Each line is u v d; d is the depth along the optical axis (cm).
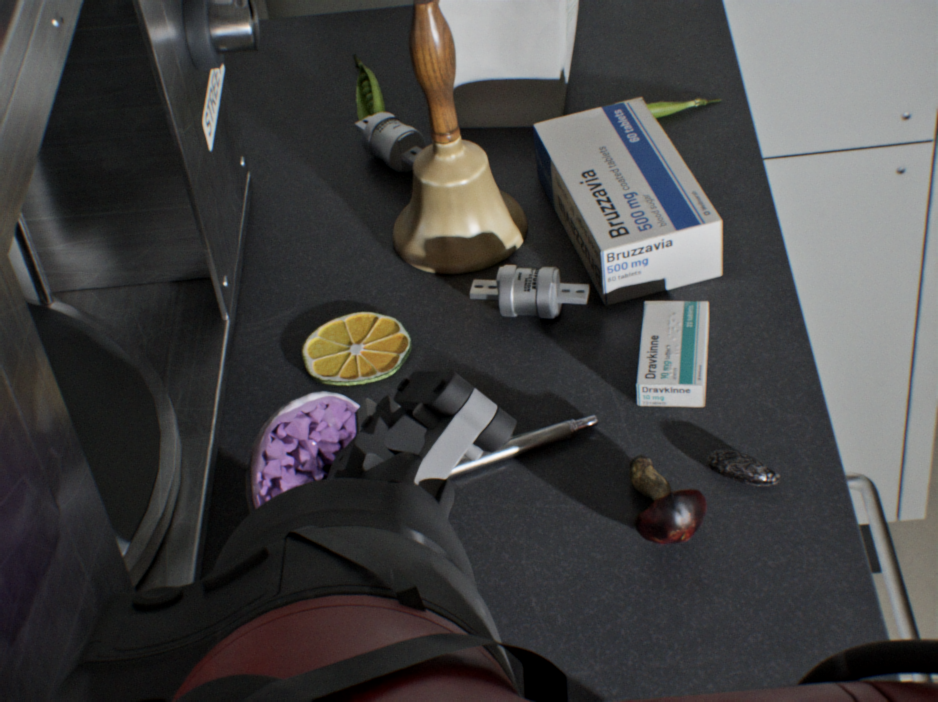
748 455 82.4
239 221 99.8
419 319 94.4
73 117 89.4
